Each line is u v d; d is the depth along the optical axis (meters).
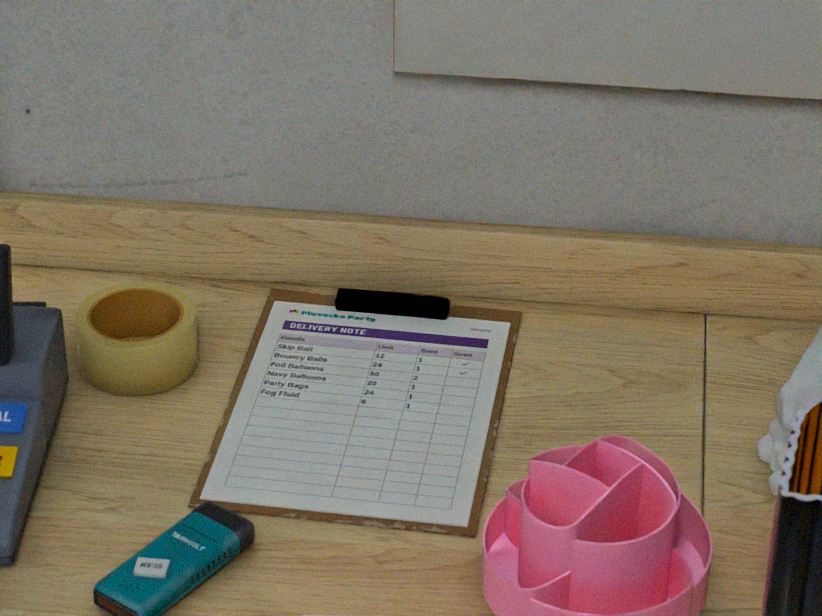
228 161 1.906
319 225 1.906
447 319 1.893
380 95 1.853
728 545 1.643
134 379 1.788
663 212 1.884
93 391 1.803
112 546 1.634
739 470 1.722
